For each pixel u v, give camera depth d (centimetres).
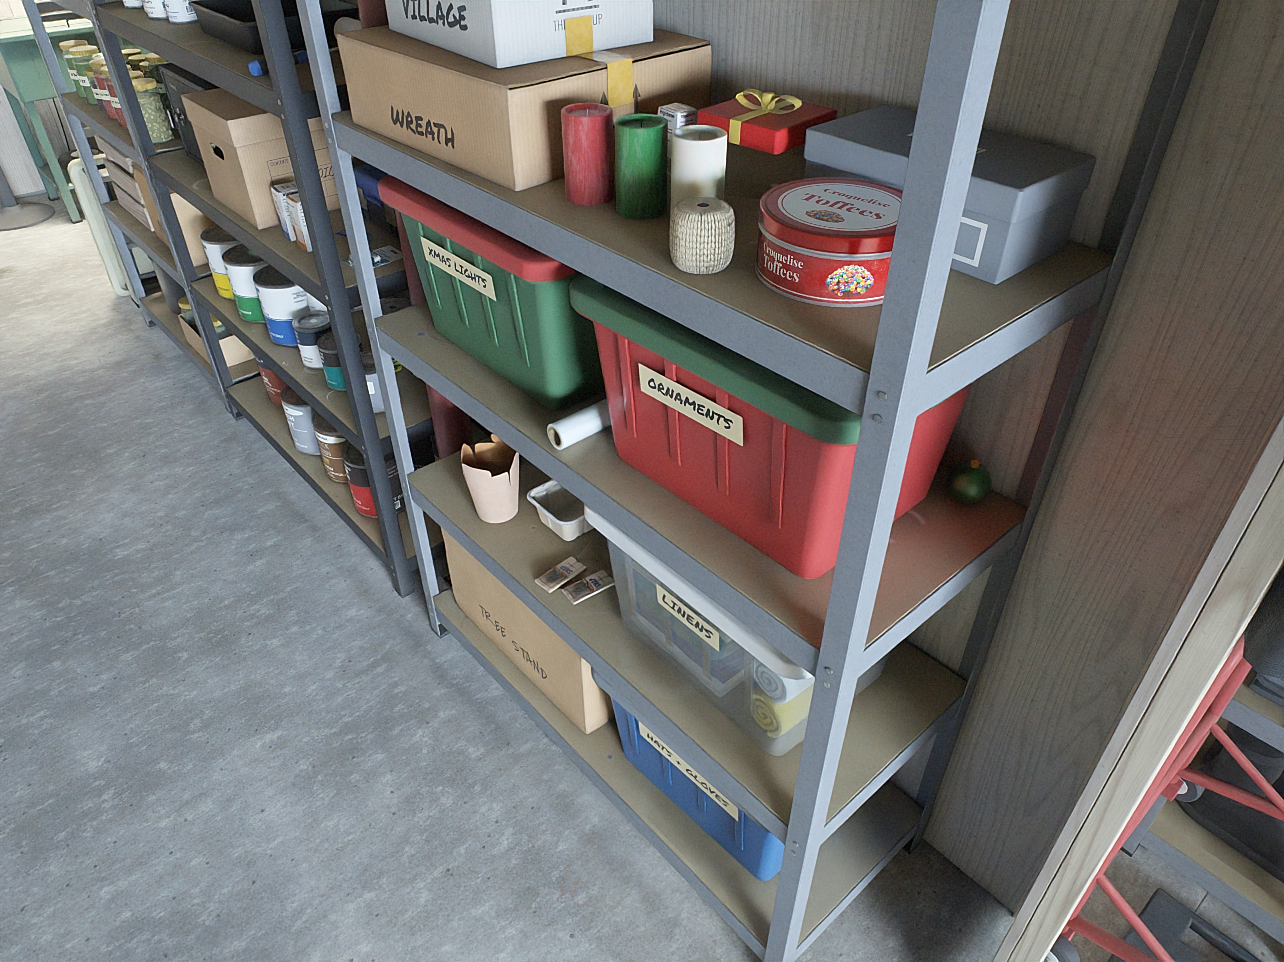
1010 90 109.4
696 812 174.8
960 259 102.4
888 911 176.3
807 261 94.3
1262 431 103.8
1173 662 94.8
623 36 132.6
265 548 261.6
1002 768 160.1
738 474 118.4
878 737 147.2
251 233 214.8
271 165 211.4
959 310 95.5
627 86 129.2
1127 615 127.6
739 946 171.0
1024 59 106.7
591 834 189.5
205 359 324.9
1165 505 116.4
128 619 239.1
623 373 126.5
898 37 117.6
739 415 111.7
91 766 202.9
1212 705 146.9
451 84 124.3
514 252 132.4
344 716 213.8
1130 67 98.5
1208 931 170.4
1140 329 109.5
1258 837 171.1
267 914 176.0
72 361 348.3
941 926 174.0
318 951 170.3
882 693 154.4
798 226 93.7
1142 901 177.9
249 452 299.9
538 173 125.3
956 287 100.0
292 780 199.9
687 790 172.3
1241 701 152.9
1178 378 108.5
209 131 212.3
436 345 170.9
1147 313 108.1
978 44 64.6
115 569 254.6
